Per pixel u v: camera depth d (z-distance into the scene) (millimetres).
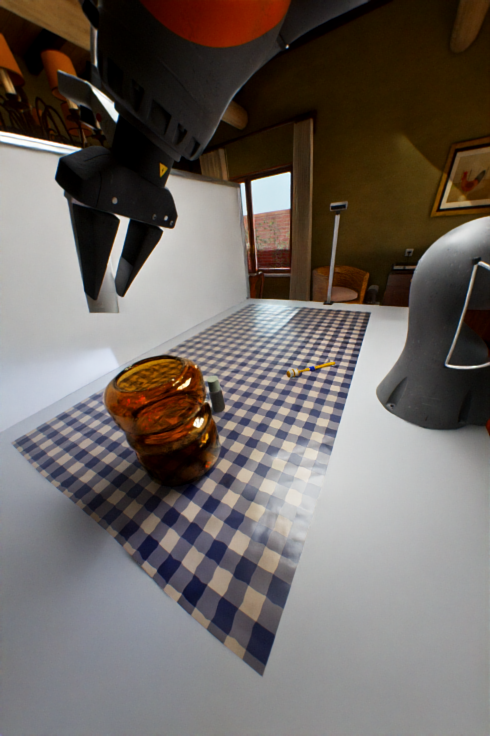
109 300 302
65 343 778
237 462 513
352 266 3286
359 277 2912
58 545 394
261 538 380
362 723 224
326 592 315
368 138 2492
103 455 563
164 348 1106
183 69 156
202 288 1330
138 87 159
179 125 182
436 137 2242
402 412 575
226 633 288
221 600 317
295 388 732
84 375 858
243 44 159
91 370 877
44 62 1060
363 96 2337
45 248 673
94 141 2863
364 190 2757
